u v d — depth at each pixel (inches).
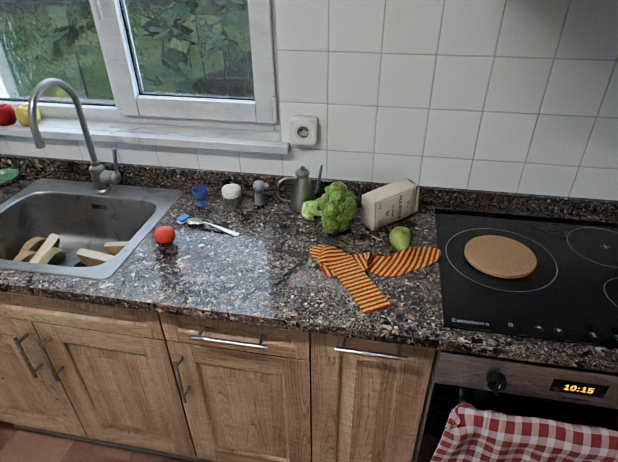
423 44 48.94
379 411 48.79
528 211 56.23
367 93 52.95
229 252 50.04
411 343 39.99
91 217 62.86
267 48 54.69
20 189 62.82
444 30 47.82
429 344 39.65
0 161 67.97
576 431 38.80
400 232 49.03
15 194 61.65
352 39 50.01
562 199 54.79
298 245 50.95
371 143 56.25
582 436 38.63
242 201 59.25
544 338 38.89
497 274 45.31
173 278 46.48
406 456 52.22
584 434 38.63
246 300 43.60
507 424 39.62
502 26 46.62
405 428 49.39
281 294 44.24
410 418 48.27
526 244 50.10
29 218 61.87
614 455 38.35
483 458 42.06
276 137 59.50
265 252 49.95
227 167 62.05
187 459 67.33
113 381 55.15
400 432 49.95
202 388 52.62
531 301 42.60
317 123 55.38
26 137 65.61
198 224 54.82
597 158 52.12
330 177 59.92
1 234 57.80
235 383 50.76
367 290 44.40
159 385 53.70
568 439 38.82
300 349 45.52
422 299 43.37
